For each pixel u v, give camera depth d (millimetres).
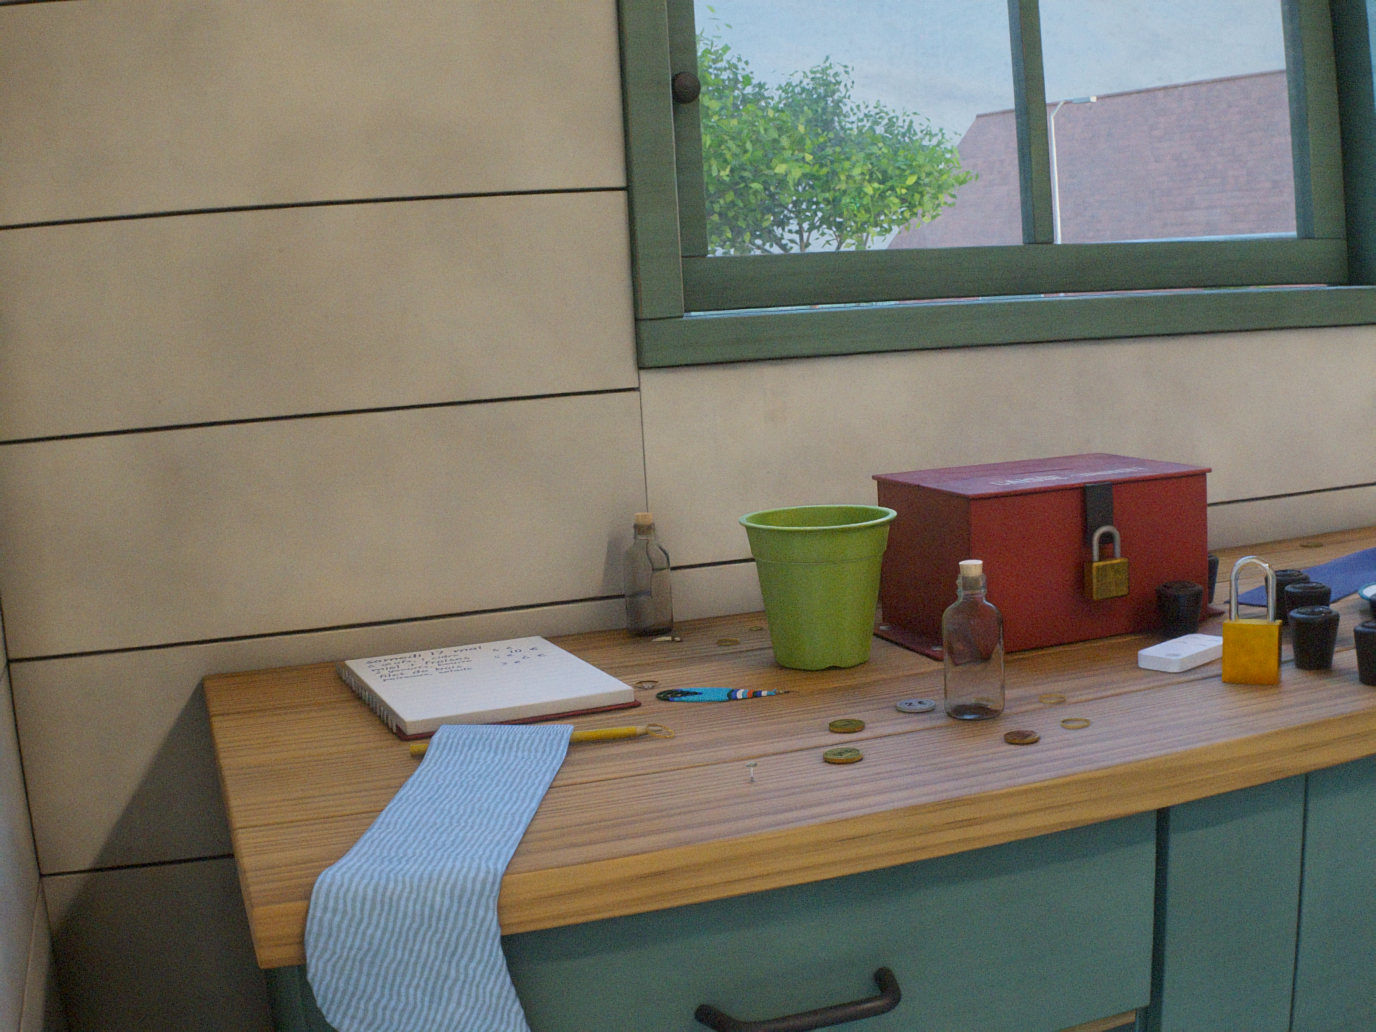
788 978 878
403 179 1299
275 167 1264
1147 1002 965
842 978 889
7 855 1059
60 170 1207
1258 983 996
